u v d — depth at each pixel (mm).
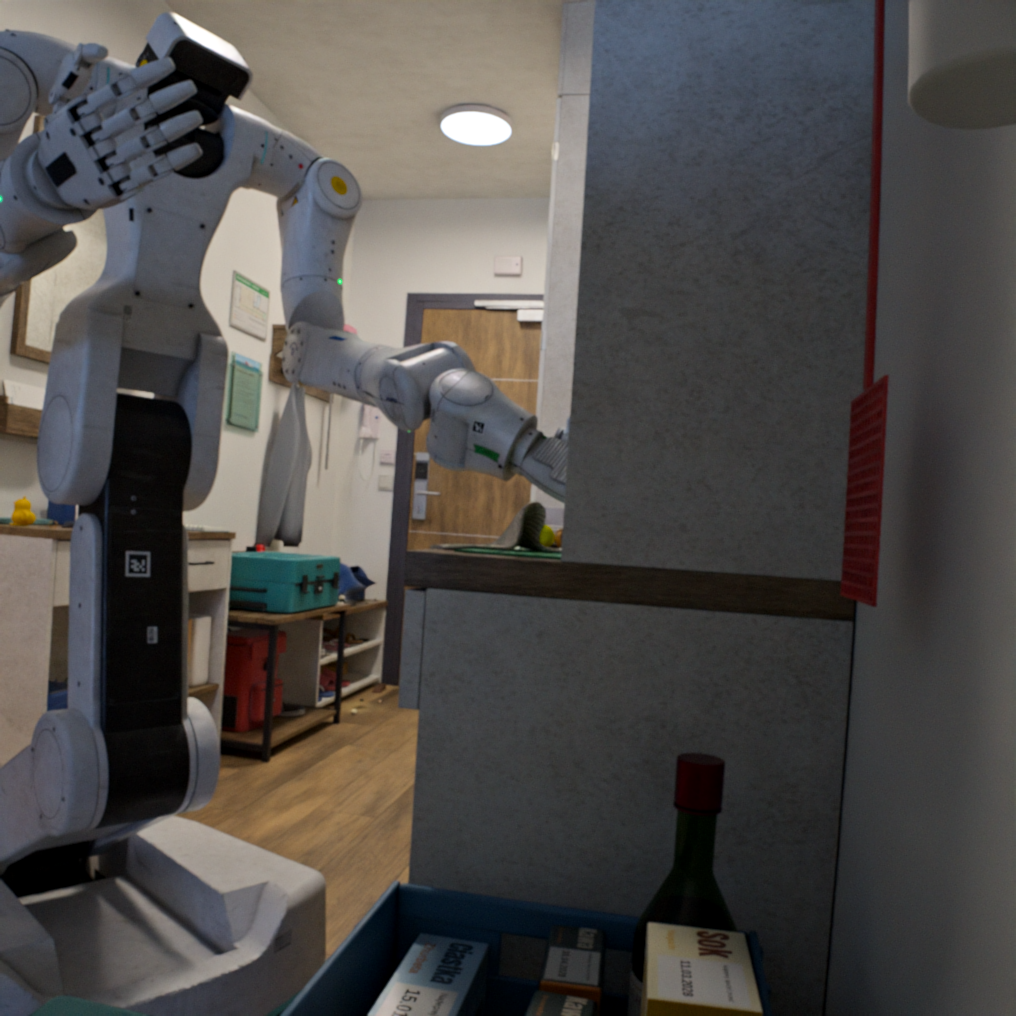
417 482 4618
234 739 3096
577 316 692
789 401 659
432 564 708
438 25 3000
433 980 585
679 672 668
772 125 668
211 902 1160
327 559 3491
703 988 450
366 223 4759
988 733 359
